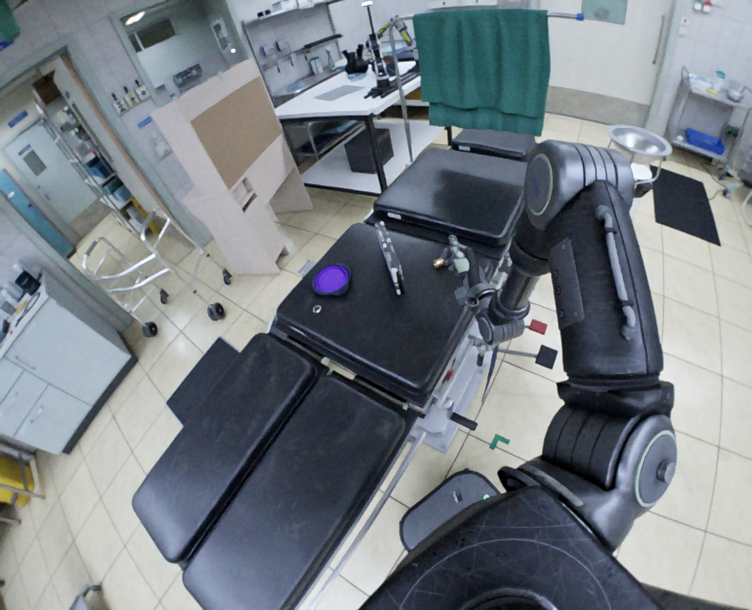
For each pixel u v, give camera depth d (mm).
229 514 515
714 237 1671
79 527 1184
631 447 162
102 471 1423
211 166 1457
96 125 1688
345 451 571
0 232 1140
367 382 734
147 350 1996
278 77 2607
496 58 778
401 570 142
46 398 1309
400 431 588
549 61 708
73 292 1726
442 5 2644
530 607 96
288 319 805
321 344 770
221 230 1903
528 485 174
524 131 941
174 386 1752
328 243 2305
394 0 2875
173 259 2676
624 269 197
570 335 221
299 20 2457
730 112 1808
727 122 1867
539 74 743
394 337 713
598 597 107
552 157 234
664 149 1132
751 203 1807
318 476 548
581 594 111
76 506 1272
